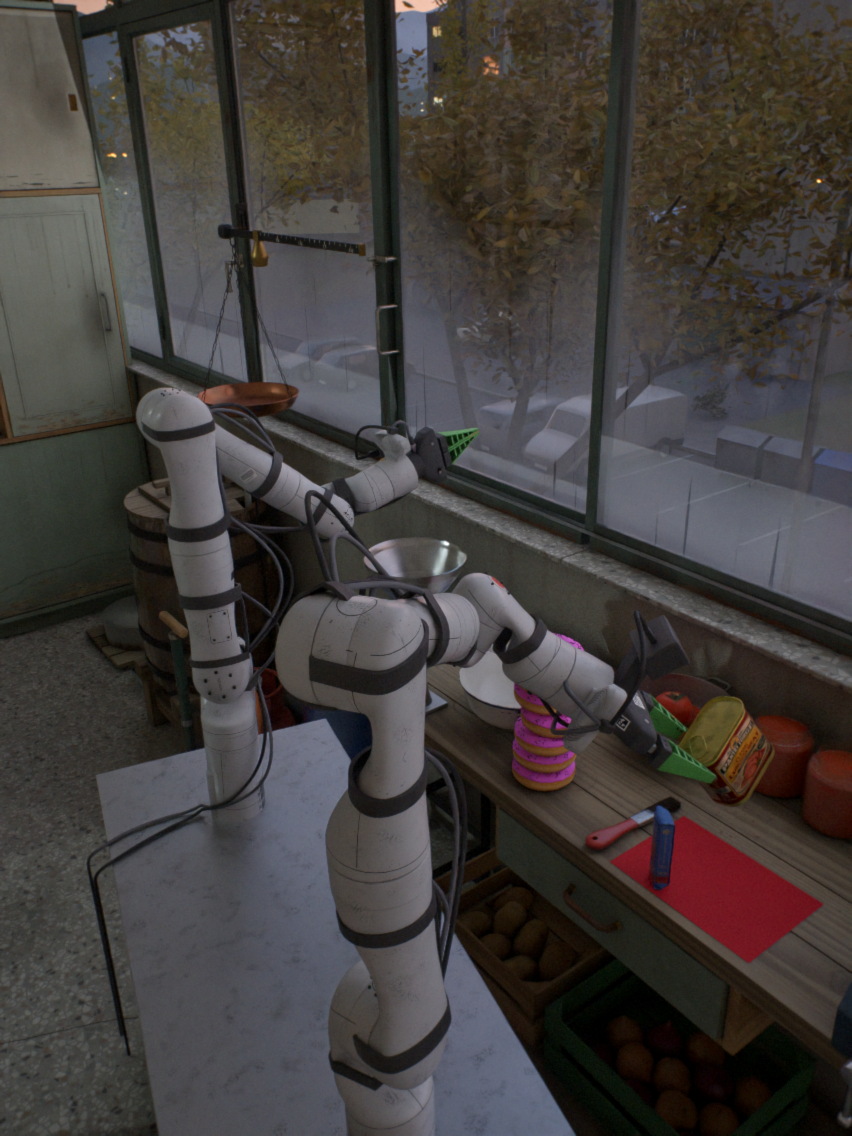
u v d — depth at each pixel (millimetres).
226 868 1562
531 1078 1205
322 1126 1154
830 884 1364
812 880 1371
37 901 2486
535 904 2210
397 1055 882
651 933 1350
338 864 812
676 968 1326
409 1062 890
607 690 1021
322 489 1569
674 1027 1906
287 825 1655
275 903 1487
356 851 794
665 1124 1570
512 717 1644
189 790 1752
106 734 3179
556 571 2010
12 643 3780
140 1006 1319
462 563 1660
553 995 1843
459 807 2594
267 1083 1207
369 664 710
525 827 1544
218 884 1529
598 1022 1925
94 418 3713
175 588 2788
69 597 3892
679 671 1797
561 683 1051
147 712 3235
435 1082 1203
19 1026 2139
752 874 1383
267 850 1599
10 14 3154
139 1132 1905
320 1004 1313
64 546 3812
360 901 816
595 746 1679
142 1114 1939
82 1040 2101
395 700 726
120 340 3679
